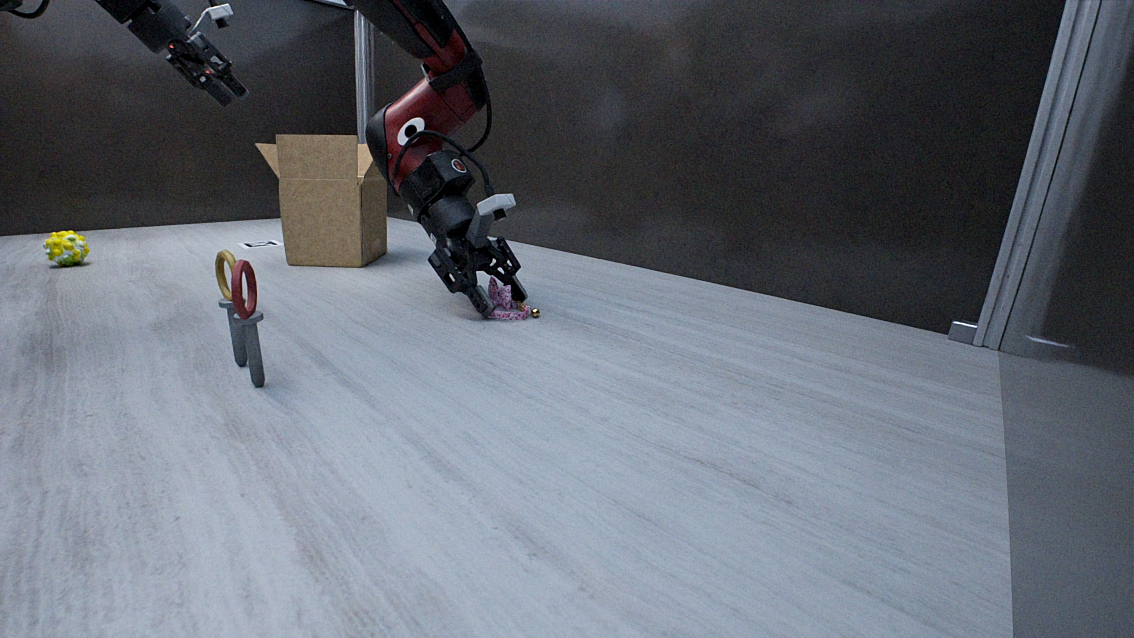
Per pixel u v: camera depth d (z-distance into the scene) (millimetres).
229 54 1367
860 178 695
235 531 247
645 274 944
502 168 1248
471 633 201
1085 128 391
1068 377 247
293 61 1502
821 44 694
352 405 391
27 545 222
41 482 268
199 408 368
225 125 1408
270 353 484
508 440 355
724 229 864
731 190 841
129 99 1221
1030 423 301
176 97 1298
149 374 419
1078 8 485
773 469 329
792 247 785
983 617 210
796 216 771
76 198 1188
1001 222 586
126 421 341
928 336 640
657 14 870
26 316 548
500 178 1260
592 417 394
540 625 206
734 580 234
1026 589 204
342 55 1610
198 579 215
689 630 206
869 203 692
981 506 290
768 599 222
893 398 445
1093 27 476
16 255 886
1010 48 547
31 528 233
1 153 1063
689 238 917
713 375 485
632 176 980
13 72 1044
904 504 292
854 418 404
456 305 683
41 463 285
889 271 690
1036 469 254
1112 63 343
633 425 384
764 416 404
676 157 903
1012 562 240
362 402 397
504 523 270
